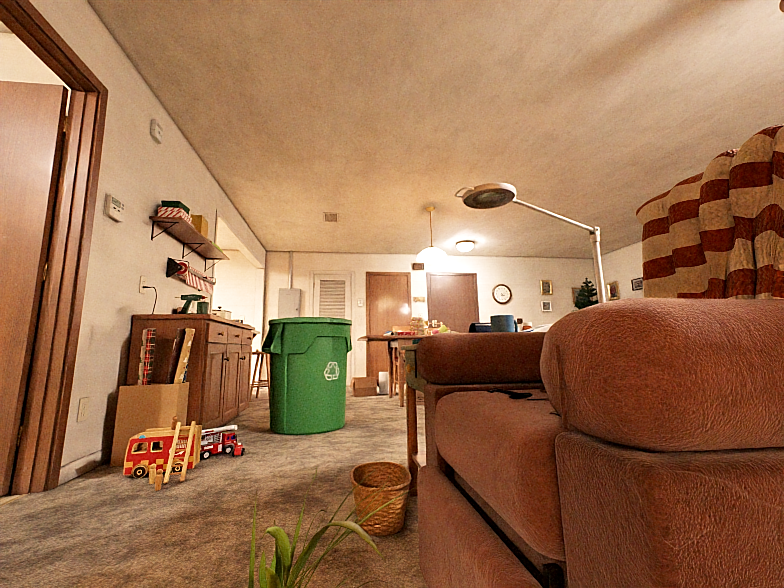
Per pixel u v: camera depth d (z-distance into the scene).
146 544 1.177
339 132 3.079
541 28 2.130
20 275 1.768
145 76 2.448
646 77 2.538
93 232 1.973
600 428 0.333
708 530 0.298
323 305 6.592
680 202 1.016
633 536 0.315
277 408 2.730
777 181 0.788
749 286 0.802
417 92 2.622
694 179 1.037
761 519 0.307
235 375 3.043
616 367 0.308
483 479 0.579
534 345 1.008
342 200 4.453
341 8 1.983
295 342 2.717
